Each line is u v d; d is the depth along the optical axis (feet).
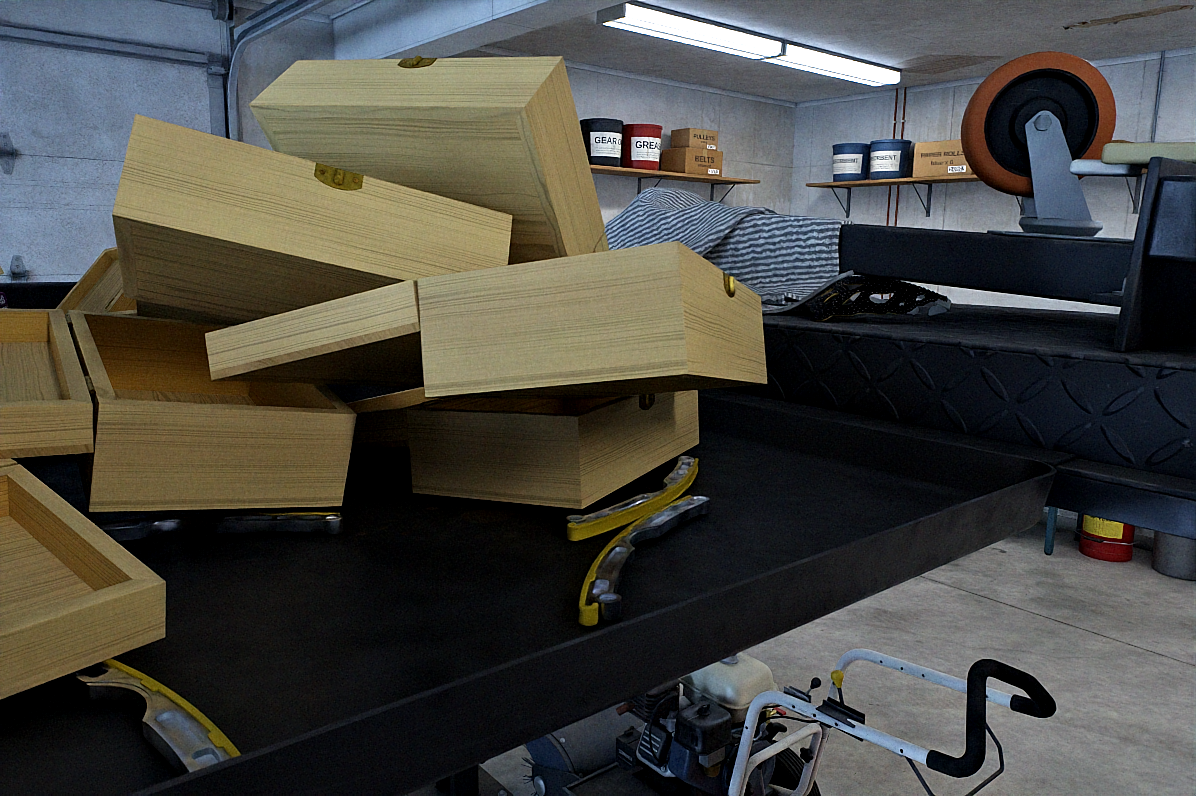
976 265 3.017
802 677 12.452
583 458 1.843
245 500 1.672
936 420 2.307
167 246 1.622
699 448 2.560
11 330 1.963
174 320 2.166
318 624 1.343
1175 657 13.263
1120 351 2.037
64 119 12.938
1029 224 3.082
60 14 12.864
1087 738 11.006
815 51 17.150
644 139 19.149
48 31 12.649
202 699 1.118
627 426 2.039
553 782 8.830
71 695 1.123
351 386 2.883
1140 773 10.282
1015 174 3.052
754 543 1.744
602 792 7.629
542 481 1.878
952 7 14.182
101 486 1.520
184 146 1.582
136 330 2.106
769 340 2.715
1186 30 15.387
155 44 13.708
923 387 2.326
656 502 1.928
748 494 2.091
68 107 12.948
